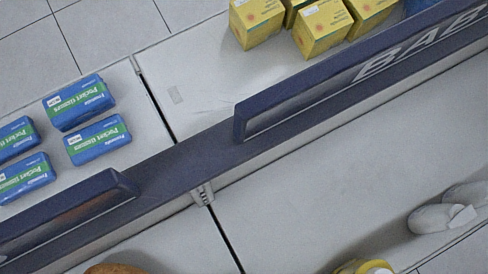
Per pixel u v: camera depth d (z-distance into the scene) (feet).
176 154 1.693
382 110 2.739
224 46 2.788
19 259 1.592
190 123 2.679
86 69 6.261
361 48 1.419
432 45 1.792
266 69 2.767
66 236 1.616
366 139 2.697
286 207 2.596
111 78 2.719
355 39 2.825
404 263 2.554
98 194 1.301
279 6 2.533
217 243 2.539
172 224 2.552
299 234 2.567
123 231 2.204
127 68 2.735
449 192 2.579
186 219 2.561
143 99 2.699
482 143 2.719
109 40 6.362
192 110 2.696
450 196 2.539
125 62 2.743
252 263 2.524
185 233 2.545
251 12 2.520
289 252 2.544
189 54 2.769
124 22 6.427
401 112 2.740
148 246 2.523
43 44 6.315
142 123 2.668
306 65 2.782
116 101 2.690
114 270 2.327
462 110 2.758
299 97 1.440
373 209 2.612
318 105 1.754
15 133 2.542
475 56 2.837
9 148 2.525
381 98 2.484
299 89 1.384
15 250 1.415
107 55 6.315
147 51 2.763
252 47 2.781
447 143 2.710
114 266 2.348
